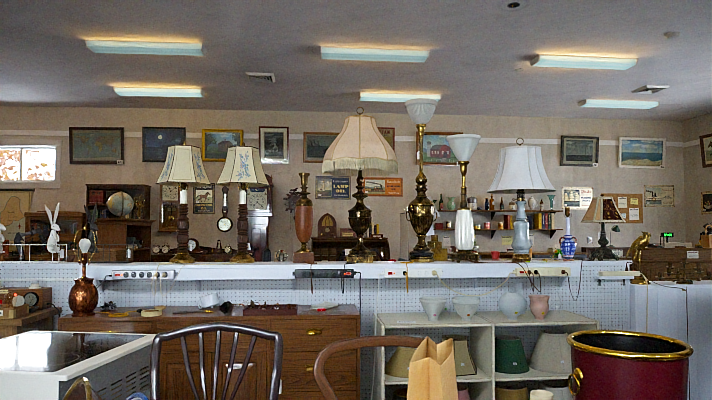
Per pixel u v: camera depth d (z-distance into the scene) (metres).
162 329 2.748
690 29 4.959
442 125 8.724
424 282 3.303
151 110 8.284
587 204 8.899
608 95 7.444
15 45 5.405
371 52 5.545
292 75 6.520
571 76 6.530
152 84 6.908
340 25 4.917
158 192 8.236
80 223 7.803
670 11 4.553
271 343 2.799
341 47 5.502
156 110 8.292
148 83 6.860
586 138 8.881
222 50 5.601
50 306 3.059
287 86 7.022
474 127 8.775
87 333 2.067
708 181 8.515
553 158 8.882
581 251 8.828
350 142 3.150
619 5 4.443
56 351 1.757
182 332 1.691
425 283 3.303
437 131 8.711
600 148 8.972
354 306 3.151
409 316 3.133
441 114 8.723
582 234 8.869
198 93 7.136
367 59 5.701
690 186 8.932
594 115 8.755
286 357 2.803
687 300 3.409
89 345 1.853
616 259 3.413
